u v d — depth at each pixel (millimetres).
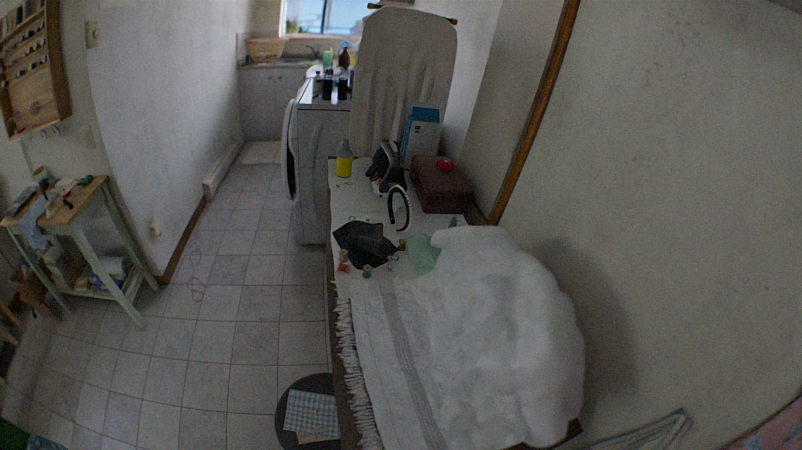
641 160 456
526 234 870
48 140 479
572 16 546
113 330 888
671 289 384
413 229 925
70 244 831
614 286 532
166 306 1148
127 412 631
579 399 335
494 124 968
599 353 549
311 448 569
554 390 325
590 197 611
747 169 221
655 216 431
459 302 550
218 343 1109
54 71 321
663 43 334
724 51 206
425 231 928
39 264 581
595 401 526
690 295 339
